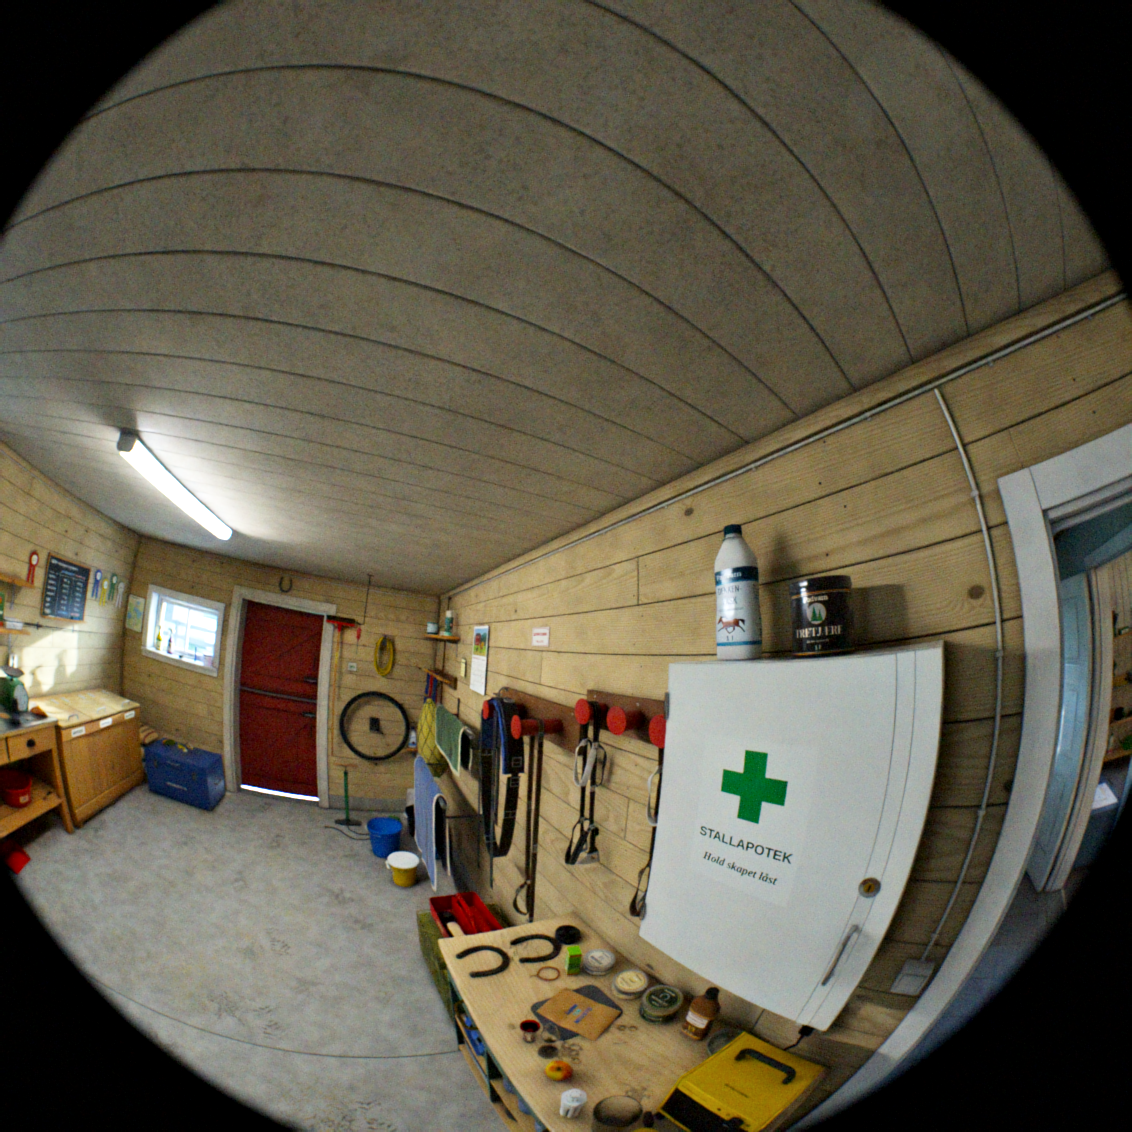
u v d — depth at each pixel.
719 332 0.461
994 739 0.180
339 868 1.654
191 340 0.392
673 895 0.425
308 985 0.521
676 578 0.913
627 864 0.780
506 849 1.228
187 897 0.604
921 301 0.257
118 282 0.181
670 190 0.261
